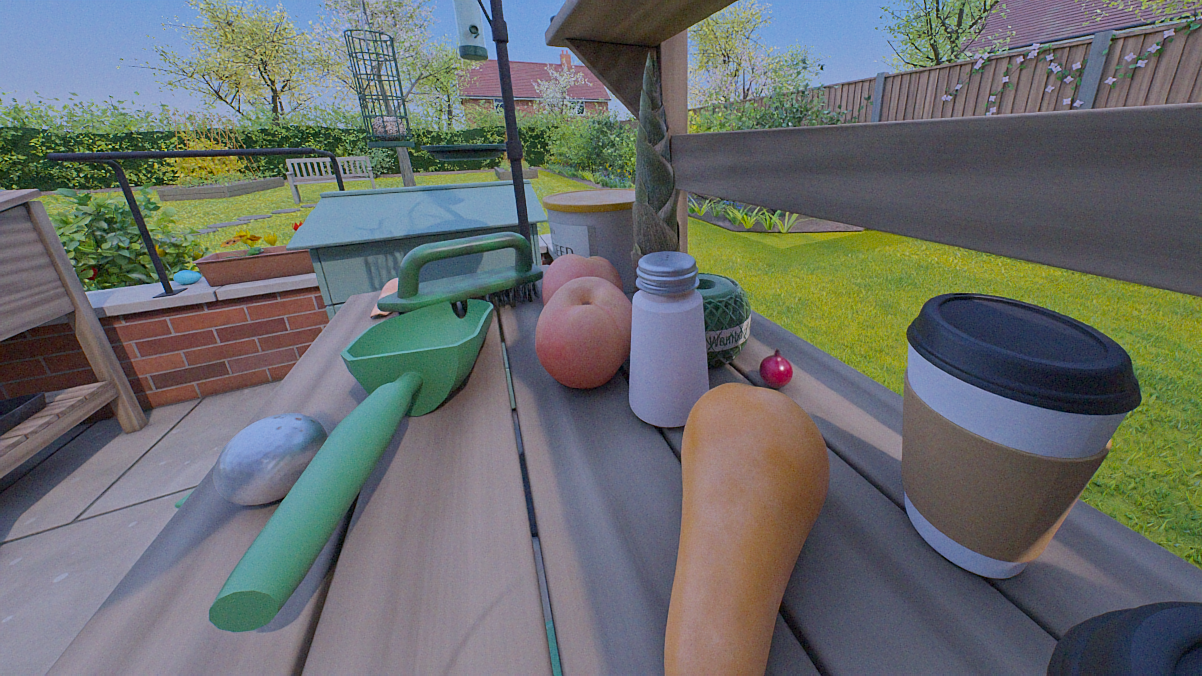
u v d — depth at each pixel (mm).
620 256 432
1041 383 119
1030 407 121
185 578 160
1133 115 164
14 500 1106
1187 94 2636
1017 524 136
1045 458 124
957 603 145
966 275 2910
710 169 463
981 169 215
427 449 226
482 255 1220
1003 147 205
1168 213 159
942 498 150
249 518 186
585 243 420
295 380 297
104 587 878
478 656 134
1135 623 57
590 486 199
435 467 213
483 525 180
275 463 183
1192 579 151
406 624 143
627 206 414
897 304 2459
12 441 1031
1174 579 151
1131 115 164
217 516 187
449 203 1279
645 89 338
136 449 1286
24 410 1108
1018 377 122
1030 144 195
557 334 250
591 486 199
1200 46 2565
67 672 132
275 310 1592
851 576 155
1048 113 188
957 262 3209
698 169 487
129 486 1144
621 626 141
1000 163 207
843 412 247
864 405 253
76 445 1311
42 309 1144
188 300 1447
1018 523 136
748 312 300
